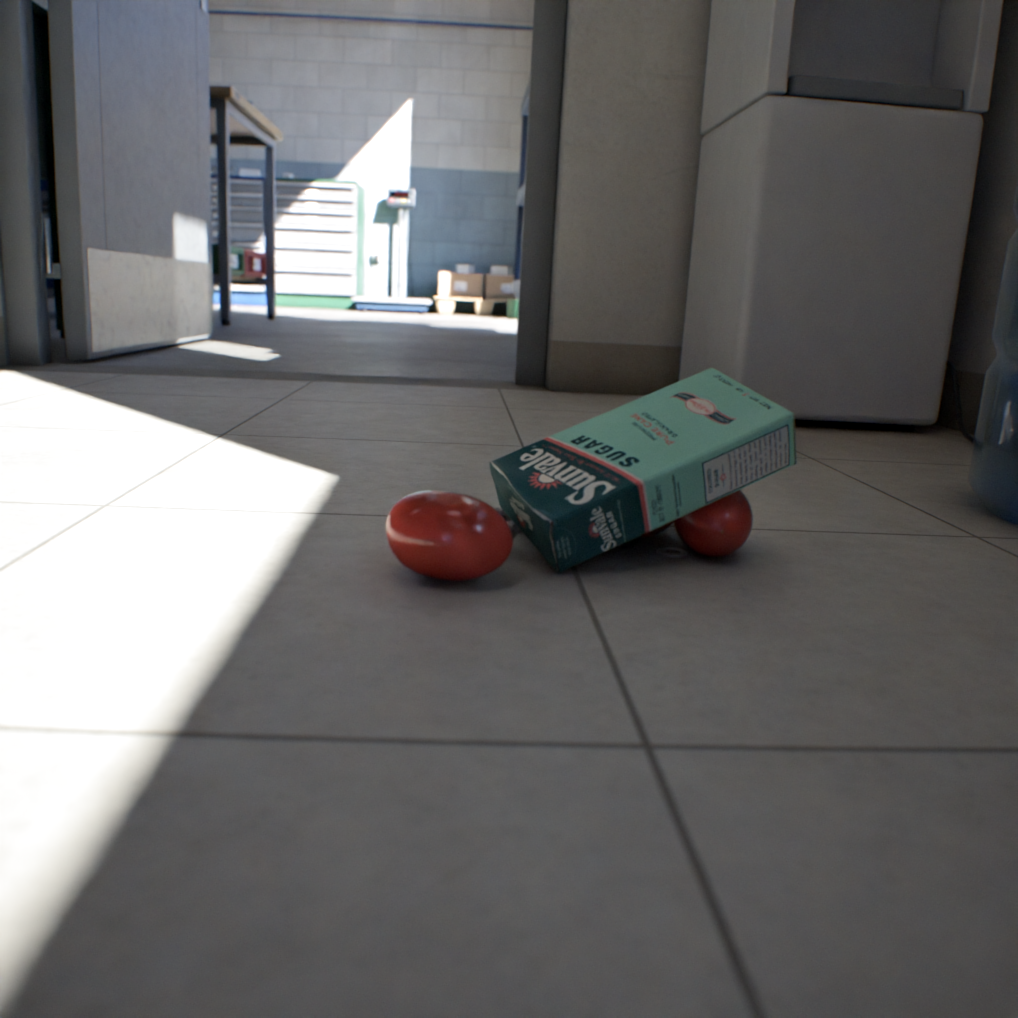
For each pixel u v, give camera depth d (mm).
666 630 438
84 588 456
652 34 1403
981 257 1247
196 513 616
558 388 1545
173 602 443
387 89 7097
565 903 235
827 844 266
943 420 1339
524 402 1362
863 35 1195
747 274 1166
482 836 263
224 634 406
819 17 1187
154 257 2004
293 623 424
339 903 231
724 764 312
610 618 451
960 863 258
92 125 1628
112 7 1684
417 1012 196
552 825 271
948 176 1138
